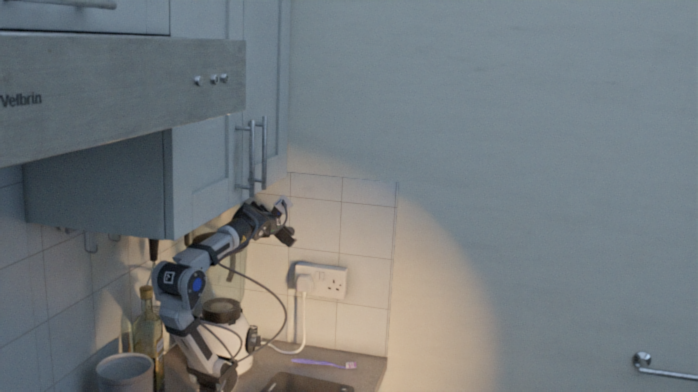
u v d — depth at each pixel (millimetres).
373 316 1803
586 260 1634
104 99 658
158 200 1114
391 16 1612
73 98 610
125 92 695
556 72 1549
